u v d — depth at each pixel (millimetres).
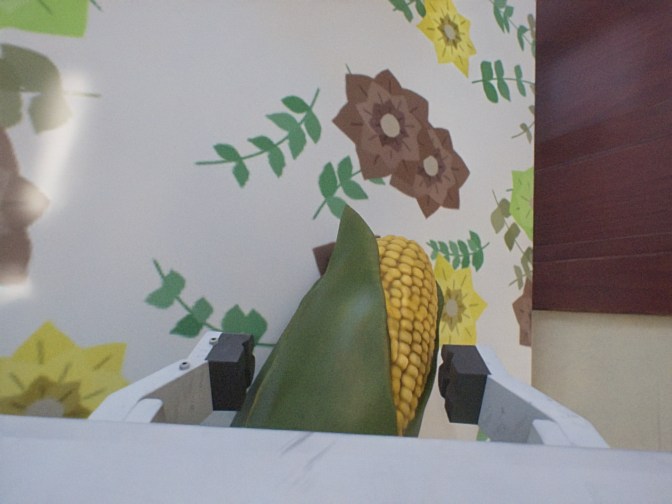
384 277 123
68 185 117
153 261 127
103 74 125
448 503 55
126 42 130
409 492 57
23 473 57
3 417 69
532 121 278
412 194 200
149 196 129
